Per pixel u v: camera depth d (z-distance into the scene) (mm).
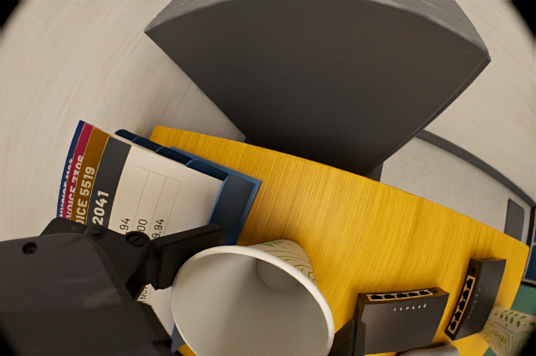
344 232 153
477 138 439
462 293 91
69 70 96
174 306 69
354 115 205
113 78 161
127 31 140
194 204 140
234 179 136
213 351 68
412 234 132
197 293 86
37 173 95
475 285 76
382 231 142
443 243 118
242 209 174
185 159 167
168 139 233
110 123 186
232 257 111
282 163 180
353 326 54
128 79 184
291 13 95
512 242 69
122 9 110
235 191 146
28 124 69
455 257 109
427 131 659
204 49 164
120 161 91
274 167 182
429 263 120
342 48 113
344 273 146
